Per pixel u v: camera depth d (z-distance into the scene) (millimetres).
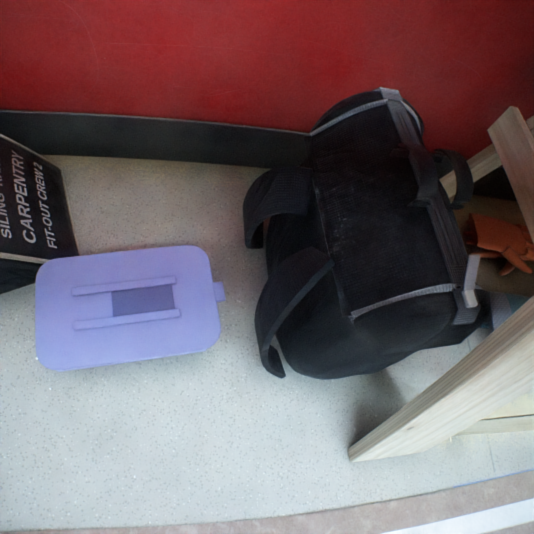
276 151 704
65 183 628
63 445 482
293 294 383
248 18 455
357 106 401
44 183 569
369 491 546
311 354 472
